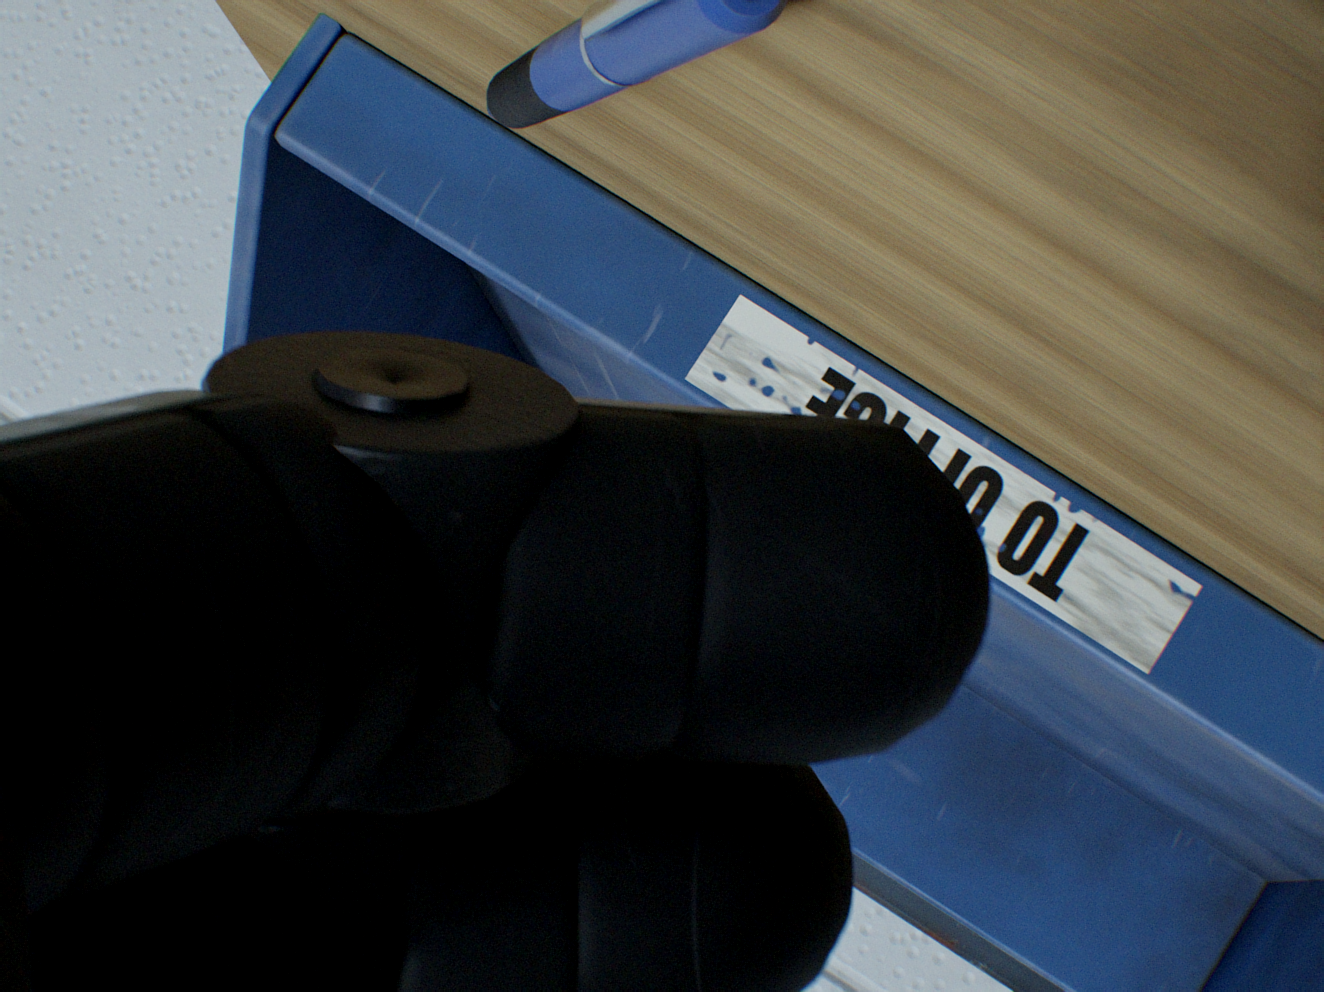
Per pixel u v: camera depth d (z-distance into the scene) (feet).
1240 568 1.170
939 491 0.299
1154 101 0.686
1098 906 2.252
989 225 0.904
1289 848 1.918
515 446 0.278
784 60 0.871
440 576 0.277
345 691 0.264
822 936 0.332
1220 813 1.985
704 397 1.243
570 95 0.968
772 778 0.332
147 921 0.291
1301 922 1.963
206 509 0.253
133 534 0.245
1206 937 2.238
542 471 0.282
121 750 0.240
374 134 1.282
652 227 1.261
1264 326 0.810
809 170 0.990
